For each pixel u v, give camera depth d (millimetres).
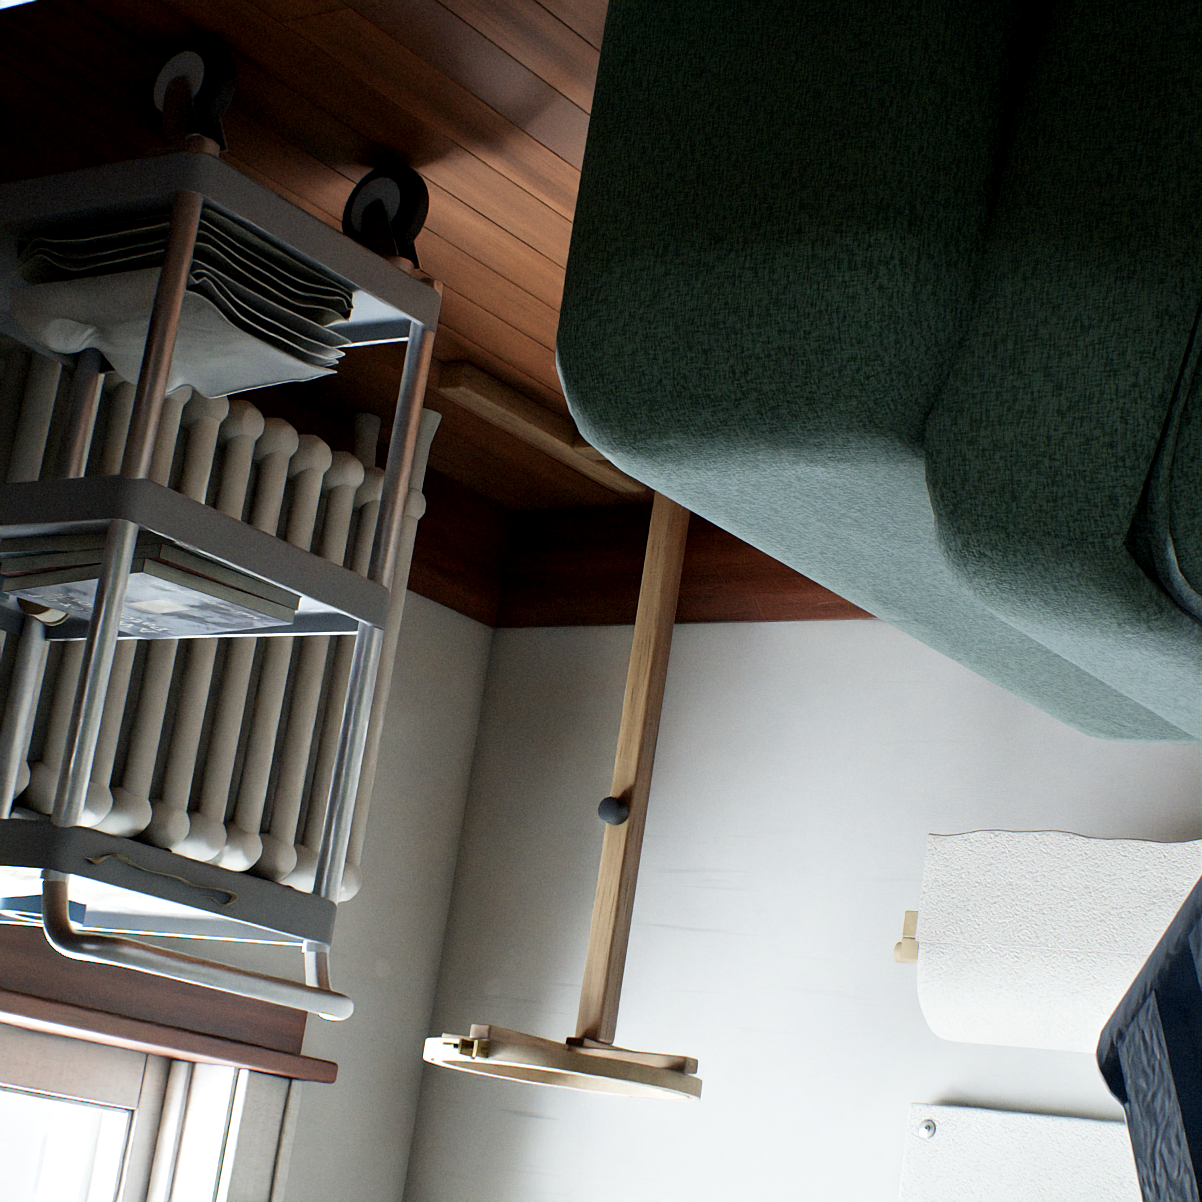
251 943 3247
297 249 2313
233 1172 3182
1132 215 717
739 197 770
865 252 738
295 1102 3266
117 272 2433
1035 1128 2938
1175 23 727
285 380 2478
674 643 3473
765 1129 3178
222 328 2390
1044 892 2774
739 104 780
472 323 2943
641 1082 2805
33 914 2441
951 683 3206
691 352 769
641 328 779
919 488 786
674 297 774
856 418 748
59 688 2778
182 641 2974
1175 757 3003
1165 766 3007
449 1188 3431
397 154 2505
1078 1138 2904
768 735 3342
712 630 3442
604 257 795
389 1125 3454
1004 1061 3018
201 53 2288
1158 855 2710
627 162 800
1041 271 730
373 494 3195
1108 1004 2717
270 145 2529
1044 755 3103
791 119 767
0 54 2411
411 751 3512
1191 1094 75
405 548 3237
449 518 3559
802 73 769
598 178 806
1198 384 714
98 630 2118
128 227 2372
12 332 2682
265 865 3031
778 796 3307
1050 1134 2925
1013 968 2777
